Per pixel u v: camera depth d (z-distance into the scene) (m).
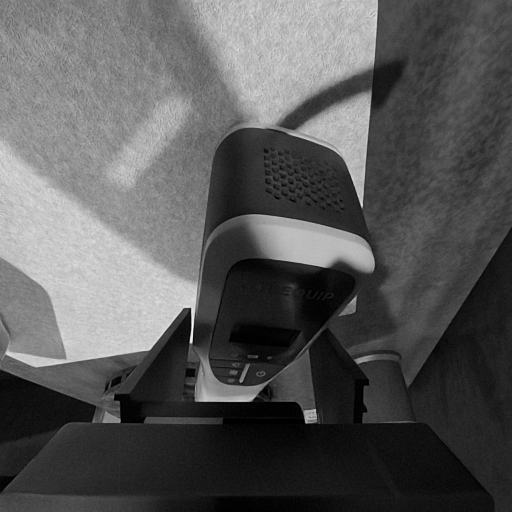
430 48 0.098
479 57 0.100
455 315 0.275
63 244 0.162
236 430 0.064
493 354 0.222
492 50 0.098
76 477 0.051
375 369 0.298
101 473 0.052
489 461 0.247
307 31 0.091
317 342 0.128
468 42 0.097
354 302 0.221
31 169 0.124
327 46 0.093
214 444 0.060
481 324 0.233
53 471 0.052
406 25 0.093
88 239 0.159
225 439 0.061
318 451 0.058
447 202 0.151
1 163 0.122
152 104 0.106
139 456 0.056
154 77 0.100
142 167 0.126
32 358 0.288
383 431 0.064
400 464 0.055
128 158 0.122
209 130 0.115
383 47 0.097
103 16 0.085
